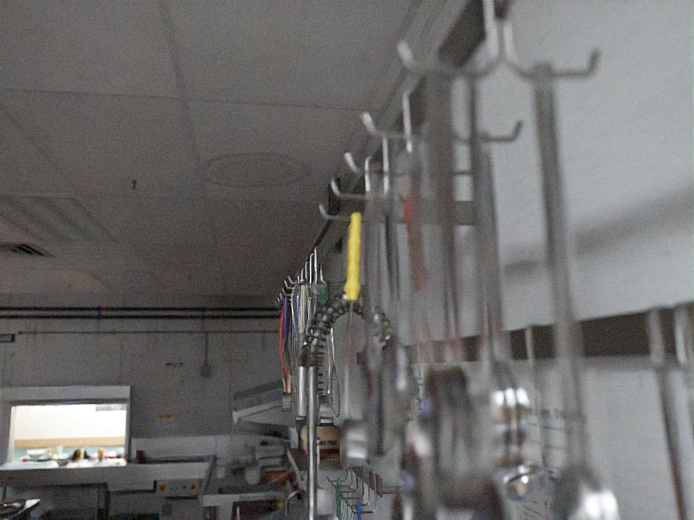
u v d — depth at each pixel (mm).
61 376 6793
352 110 2113
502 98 1153
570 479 417
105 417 8502
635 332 693
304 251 4656
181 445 6852
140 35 1624
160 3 1481
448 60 462
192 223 3726
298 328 1621
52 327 6869
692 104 660
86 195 3089
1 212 3409
